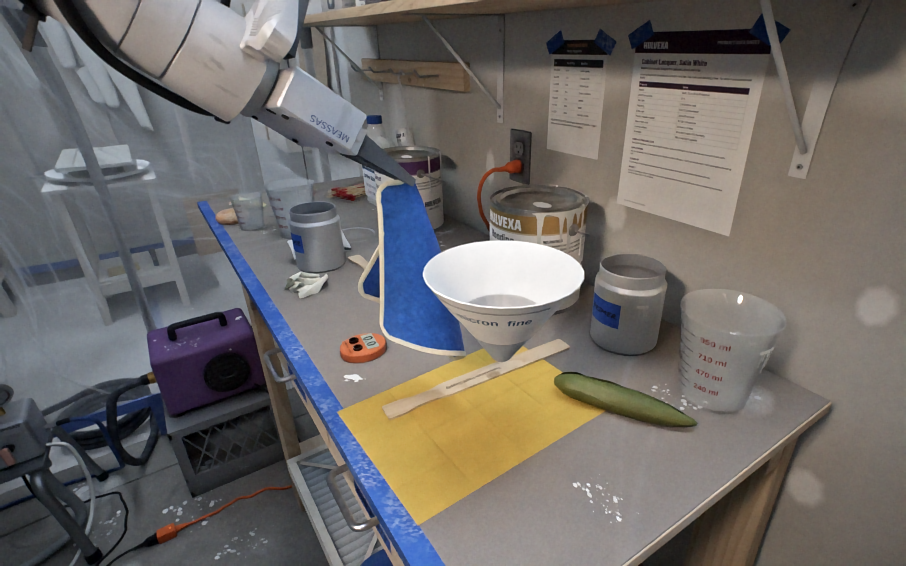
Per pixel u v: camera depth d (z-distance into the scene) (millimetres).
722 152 719
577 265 459
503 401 657
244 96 364
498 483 538
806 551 776
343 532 1243
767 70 641
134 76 344
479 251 513
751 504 742
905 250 575
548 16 930
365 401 665
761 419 617
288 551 1446
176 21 325
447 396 667
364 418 635
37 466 1351
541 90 996
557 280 477
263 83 375
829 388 679
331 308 903
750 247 722
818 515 743
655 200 836
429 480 543
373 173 1395
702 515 829
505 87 1087
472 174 1286
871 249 598
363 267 1054
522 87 1041
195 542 1479
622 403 613
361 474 553
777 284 702
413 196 514
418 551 468
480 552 466
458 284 493
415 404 650
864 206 593
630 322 720
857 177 591
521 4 753
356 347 747
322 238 1014
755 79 655
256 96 377
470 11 909
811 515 752
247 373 1619
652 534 478
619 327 729
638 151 839
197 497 1627
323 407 657
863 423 658
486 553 465
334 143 403
